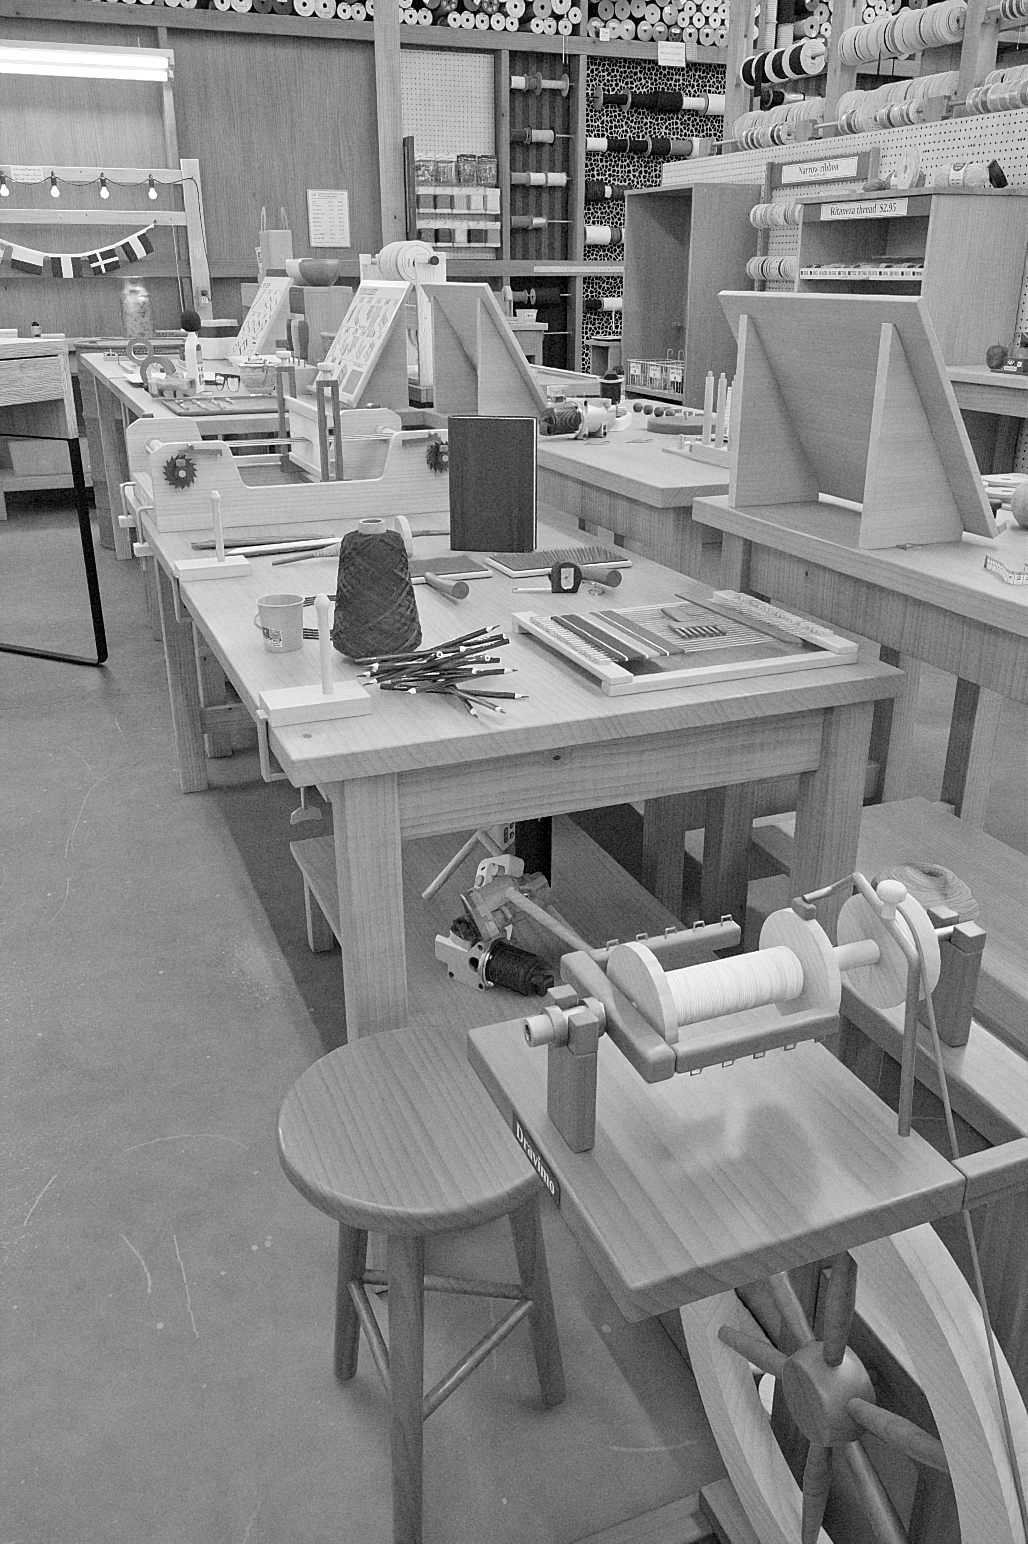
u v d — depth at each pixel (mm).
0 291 6409
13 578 5050
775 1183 670
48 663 3964
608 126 7300
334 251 6965
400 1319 1107
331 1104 1163
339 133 6758
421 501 2412
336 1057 1232
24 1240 1612
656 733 1409
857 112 4781
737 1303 1463
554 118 7165
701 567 5229
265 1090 1905
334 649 1557
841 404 1659
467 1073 1207
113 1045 2016
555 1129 712
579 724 1321
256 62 6484
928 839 2078
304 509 2329
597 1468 1305
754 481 1816
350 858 1295
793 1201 657
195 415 2940
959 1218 1648
